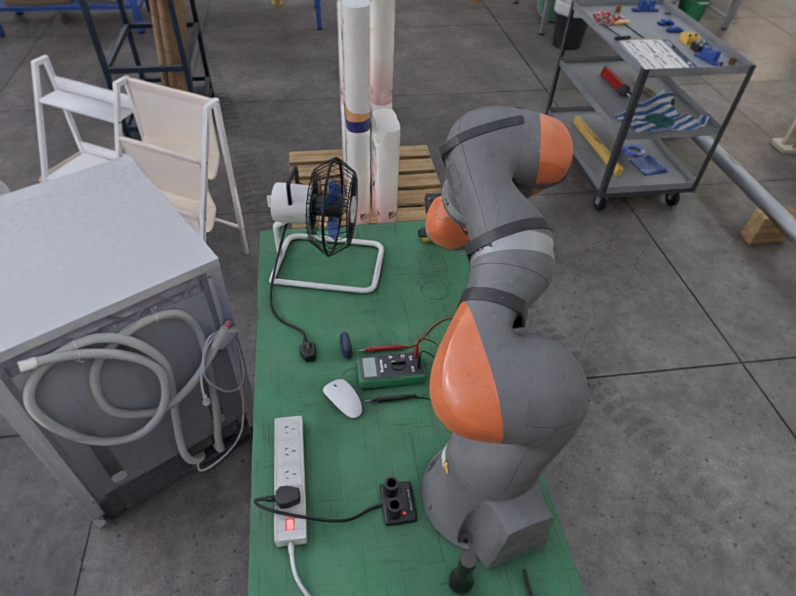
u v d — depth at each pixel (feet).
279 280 5.038
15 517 6.207
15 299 4.528
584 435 7.102
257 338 4.631
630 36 9.326
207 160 7.587
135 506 6.326
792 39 16.410
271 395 4.248
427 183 10.030
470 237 3.107
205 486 6.510
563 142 3.122
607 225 10.093
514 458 3.021
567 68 10.735
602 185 9.772
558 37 15.348
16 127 11.915
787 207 9.653
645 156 10.687
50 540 6.045
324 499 3.695
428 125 12.411
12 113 12.318
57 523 6.173
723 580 5.935
